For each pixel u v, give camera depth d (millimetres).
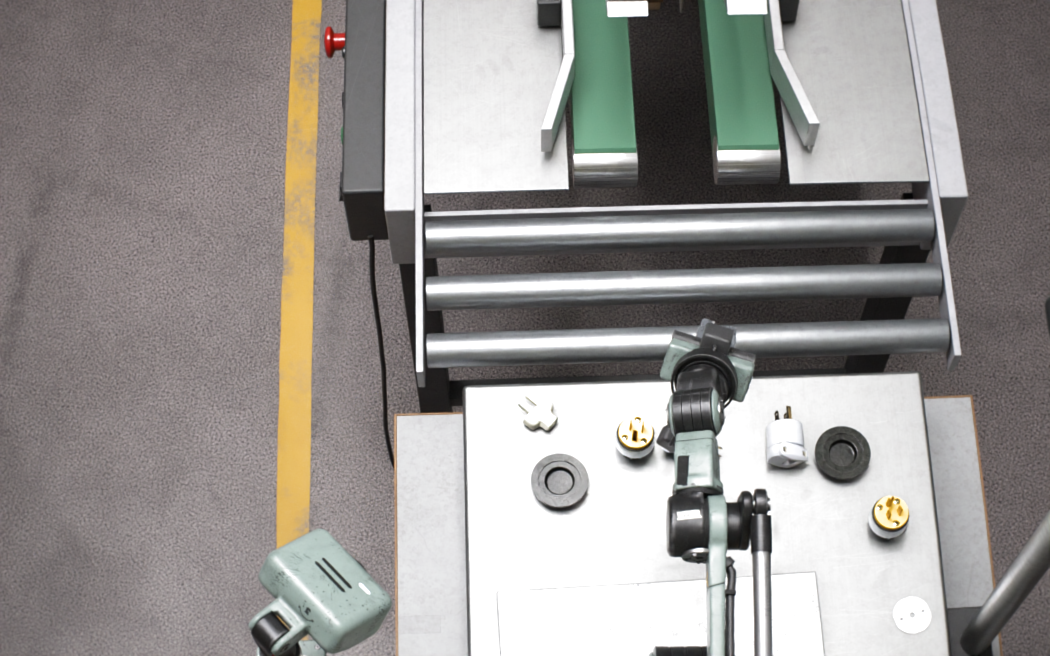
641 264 3081
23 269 3083
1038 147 3176
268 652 1481
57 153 3177
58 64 3255
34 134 3194
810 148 2205
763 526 1522
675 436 1606
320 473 2929
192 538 2883
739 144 2203
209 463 2936
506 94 2237
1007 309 3044
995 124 3195
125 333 3032
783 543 1993
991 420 2961
